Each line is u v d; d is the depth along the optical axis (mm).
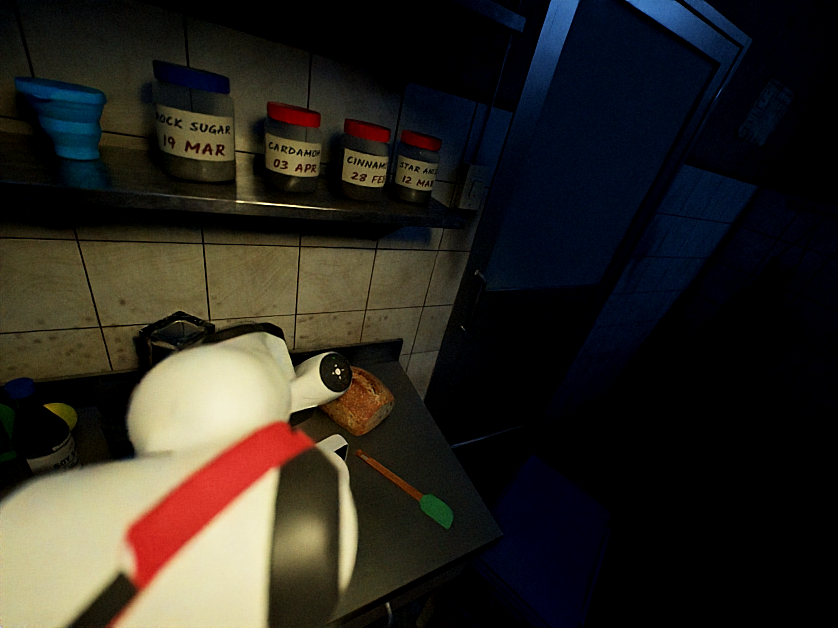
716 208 1687
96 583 156
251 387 263
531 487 1459
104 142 604
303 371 598
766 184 1747
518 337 1531
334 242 893
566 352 1785
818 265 1610
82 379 769
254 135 696
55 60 532
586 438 2236
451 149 902
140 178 506
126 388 738
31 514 168
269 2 604
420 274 1076
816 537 1662
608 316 1776
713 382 1896
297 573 179
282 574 176
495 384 1658
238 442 216
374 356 1138
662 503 1920
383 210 651
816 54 1392
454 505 807
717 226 1791
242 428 246
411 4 579
